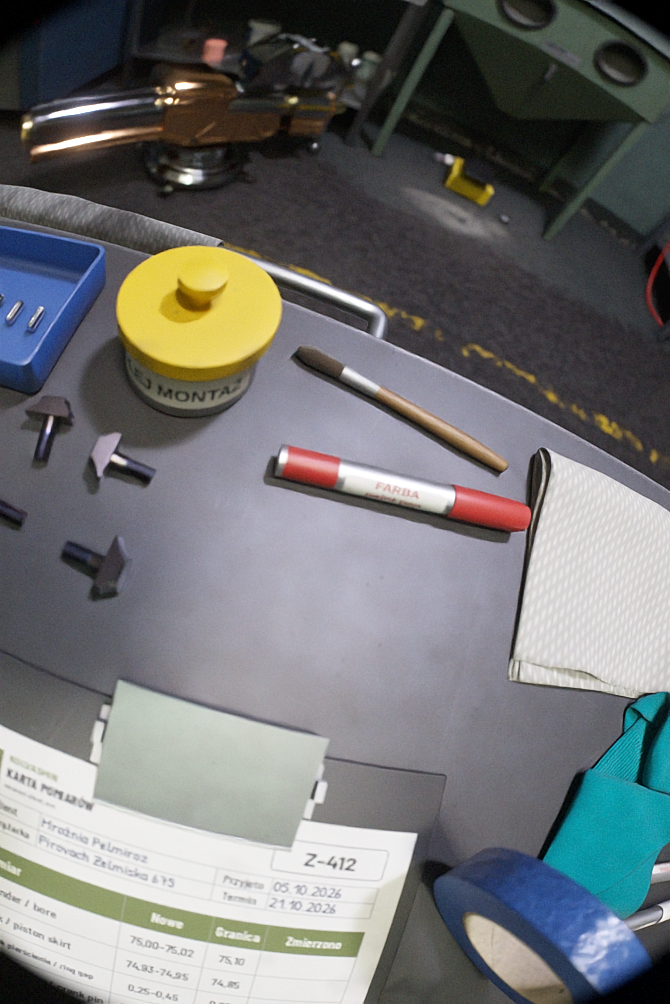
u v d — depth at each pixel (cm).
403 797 21.2
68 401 22.3
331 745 21.6
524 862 14.8
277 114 137.0
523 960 15.7
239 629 22.4
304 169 166.6
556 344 170.8
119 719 17.9
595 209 225.3
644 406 177.9
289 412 27.1
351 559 25.2
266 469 25.5
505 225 193.3
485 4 105.3
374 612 24.6
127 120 108.7
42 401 21.6
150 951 14.5
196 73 106.6
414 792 21.4
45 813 16.0
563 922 11.2
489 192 186.4
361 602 24.6
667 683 26.9
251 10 159.8
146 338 20.1
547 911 11.8
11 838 14.8
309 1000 15.3
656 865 22.3
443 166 199.2
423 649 24.7
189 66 107.9
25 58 102.5
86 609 20.5
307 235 151.8
